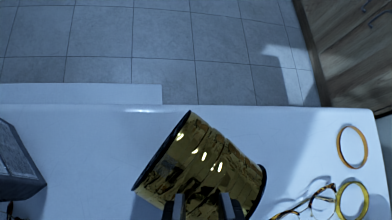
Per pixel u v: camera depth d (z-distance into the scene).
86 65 1.144
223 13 1.449
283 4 1.624
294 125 0.321
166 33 1.306
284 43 1.507
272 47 1.468
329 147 0.327
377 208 0.322
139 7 1.314
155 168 0.178
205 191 0.180
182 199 0.162
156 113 0.279
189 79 1.259
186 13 1.379
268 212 0.278
